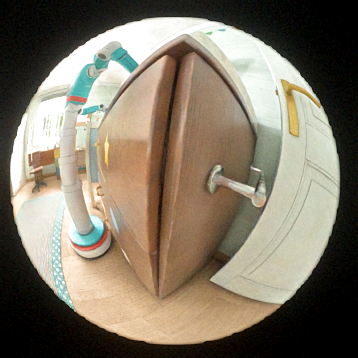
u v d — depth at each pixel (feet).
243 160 0.766
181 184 0.289
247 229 1.553
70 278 0.589
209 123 0.291
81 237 1.465
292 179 0.575
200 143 0.290
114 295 0.832
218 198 0.550
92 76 0.743
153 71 0.206
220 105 0.306
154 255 0.438
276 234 0.704
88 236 1.587
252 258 0.902
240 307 0.560
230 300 0.846
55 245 1.027
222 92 0.292
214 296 1.051
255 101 1.066
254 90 0.979
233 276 1.088
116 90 6.308
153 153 0.275
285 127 0.526
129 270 1.546
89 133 2.415
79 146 6.208
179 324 0.440
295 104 0.294
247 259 0.956
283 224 0.649
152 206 0.332
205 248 0.888
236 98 0.400
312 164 0.342
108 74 3.916
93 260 1.414
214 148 0.354
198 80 0.200
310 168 0.378
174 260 0.467
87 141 2.463
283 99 0.402
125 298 0.859
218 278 1.310
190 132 0.249
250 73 0.831
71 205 1.306
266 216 0.821
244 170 0.920
